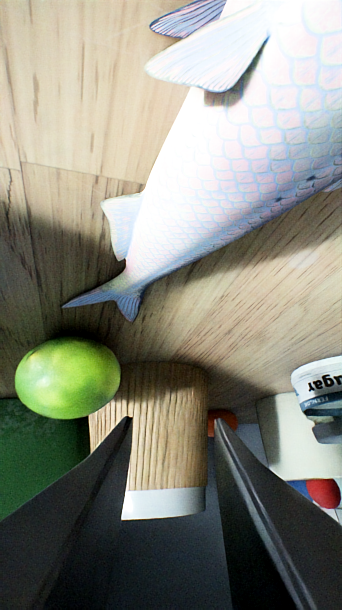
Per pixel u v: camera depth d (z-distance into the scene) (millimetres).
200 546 426
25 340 183
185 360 228
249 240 115
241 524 67
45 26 59
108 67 65
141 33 61
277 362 243
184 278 135
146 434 198
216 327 181
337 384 218
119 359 219
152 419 203
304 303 160
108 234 109
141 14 58
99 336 183
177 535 427
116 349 202
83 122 75
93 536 60
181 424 207
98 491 62
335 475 275
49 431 278
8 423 273
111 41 61
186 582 397
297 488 334
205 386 245
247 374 267
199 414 222
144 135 78
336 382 219
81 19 58
